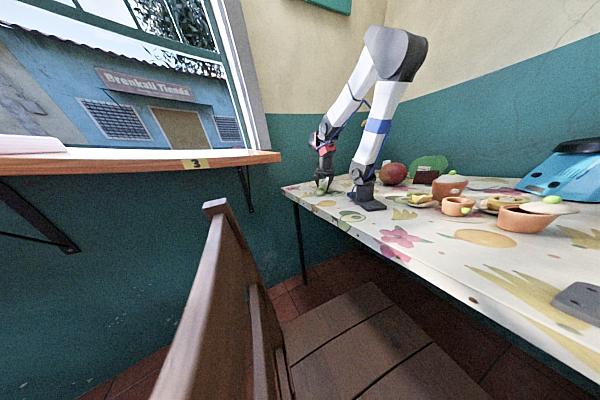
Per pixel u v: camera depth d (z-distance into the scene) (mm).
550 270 314
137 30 681
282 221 1077
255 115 741
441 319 995
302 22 813
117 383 909
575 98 636
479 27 747
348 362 453
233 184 861
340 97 559
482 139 775
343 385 422
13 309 720
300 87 876
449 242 379
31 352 781
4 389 794
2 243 658
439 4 825
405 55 402
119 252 765
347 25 908
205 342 112
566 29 635
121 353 911
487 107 751
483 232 409
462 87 793
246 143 904
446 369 449
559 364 844
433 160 786
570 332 236
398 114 1007
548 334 242
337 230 1375
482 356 874
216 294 146
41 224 665
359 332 507
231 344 149
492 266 319
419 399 409
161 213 774
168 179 746
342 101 557
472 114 783
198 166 462
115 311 837
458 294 298
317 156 1046
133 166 415
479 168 799
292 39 809
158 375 897
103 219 713
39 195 647
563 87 646
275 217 1041
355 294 612
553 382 832
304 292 1163
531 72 678
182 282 913
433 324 971
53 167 381
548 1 652
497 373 832
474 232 410
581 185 507
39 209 656
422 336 501
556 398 797
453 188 530
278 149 913
